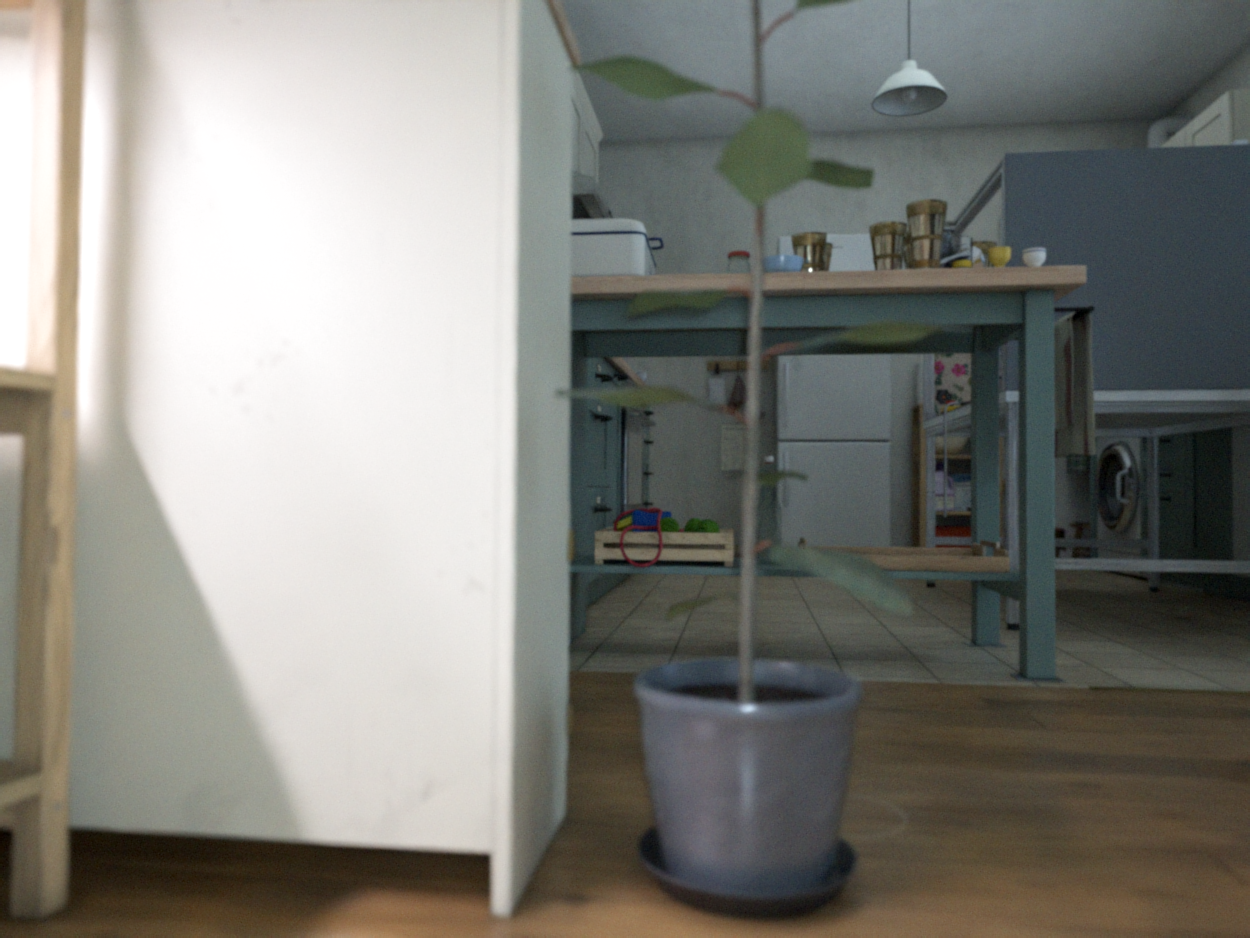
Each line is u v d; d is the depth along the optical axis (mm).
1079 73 4769
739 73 4799
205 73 944
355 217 918
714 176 5679
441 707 894
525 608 936
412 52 915
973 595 2467
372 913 885
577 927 860
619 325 2154
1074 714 1702
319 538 914
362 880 959
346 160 921
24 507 877
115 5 959
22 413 884
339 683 908
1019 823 1140
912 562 2121
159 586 935
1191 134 4332
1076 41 4431
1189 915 894
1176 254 2684
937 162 5507
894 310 2073
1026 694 1867
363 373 913
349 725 905
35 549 874
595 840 1074
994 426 2441
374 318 913
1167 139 5051
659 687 1038
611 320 2157
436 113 910
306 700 912
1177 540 3943
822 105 5190
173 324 941
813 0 954
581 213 3837
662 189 5720
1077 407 2173
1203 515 3720
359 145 920
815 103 5164
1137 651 2384
